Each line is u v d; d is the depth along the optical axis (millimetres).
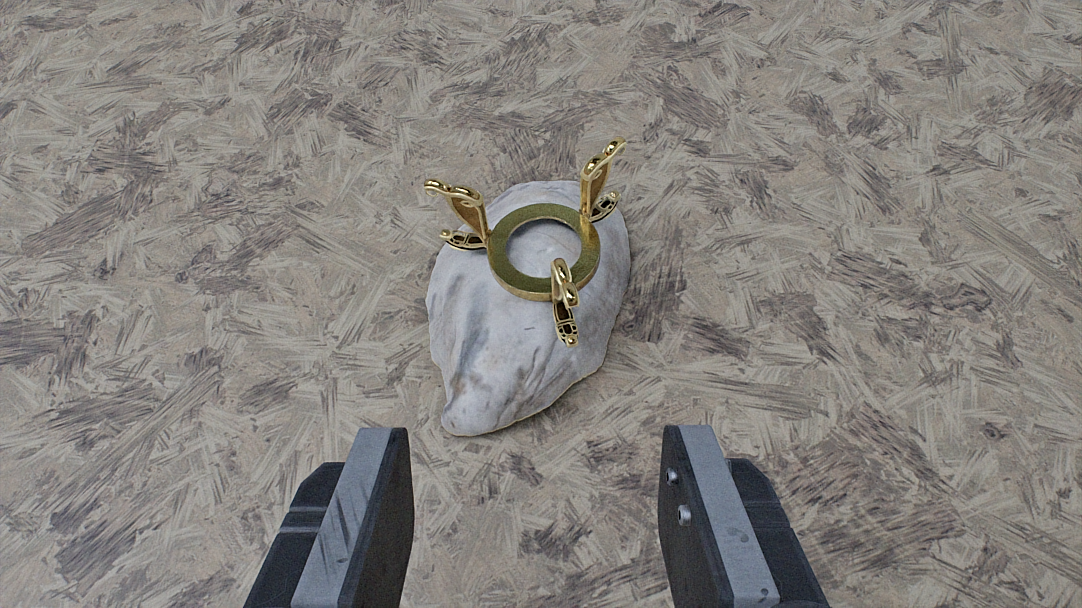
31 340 228
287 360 220
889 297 224
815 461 197
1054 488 190
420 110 279
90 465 204
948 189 247
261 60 299
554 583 182
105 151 273
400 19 310
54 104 288
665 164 258
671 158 260
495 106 278
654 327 222
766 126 267
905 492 191
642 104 276
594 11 308
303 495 103
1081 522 185
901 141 260
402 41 302
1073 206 241
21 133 280
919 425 201
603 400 209
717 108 273
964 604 176
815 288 227
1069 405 203
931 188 248
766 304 225
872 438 200
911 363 212
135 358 223
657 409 207
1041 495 189
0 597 185
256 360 221
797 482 194
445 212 250
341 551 87
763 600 81
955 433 199
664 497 115
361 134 273
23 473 203
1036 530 185
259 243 246
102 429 210
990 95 271
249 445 205
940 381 208
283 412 211
